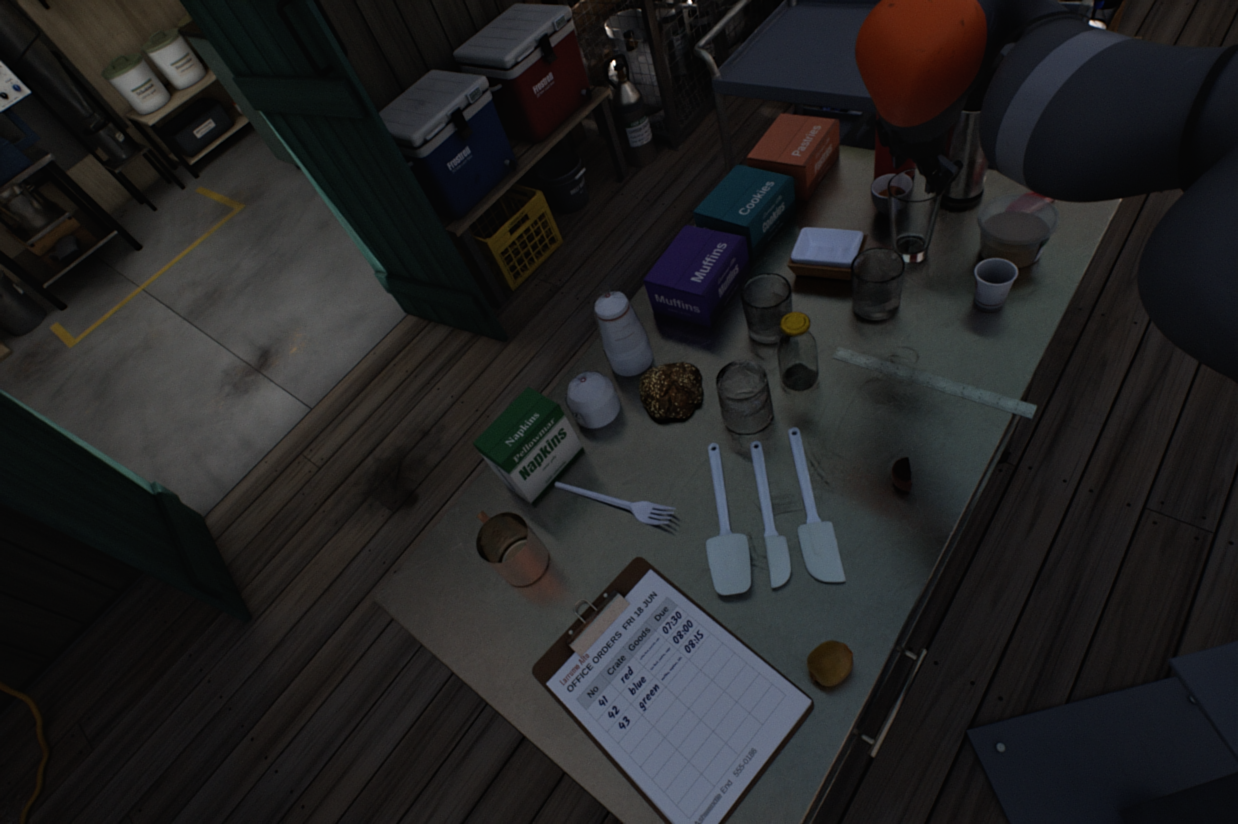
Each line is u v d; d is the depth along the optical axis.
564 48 2.552
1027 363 1.014
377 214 2.318
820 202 1.353
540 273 2.842
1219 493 1.617
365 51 2.366
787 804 0.765
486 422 2.417
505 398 2.462
